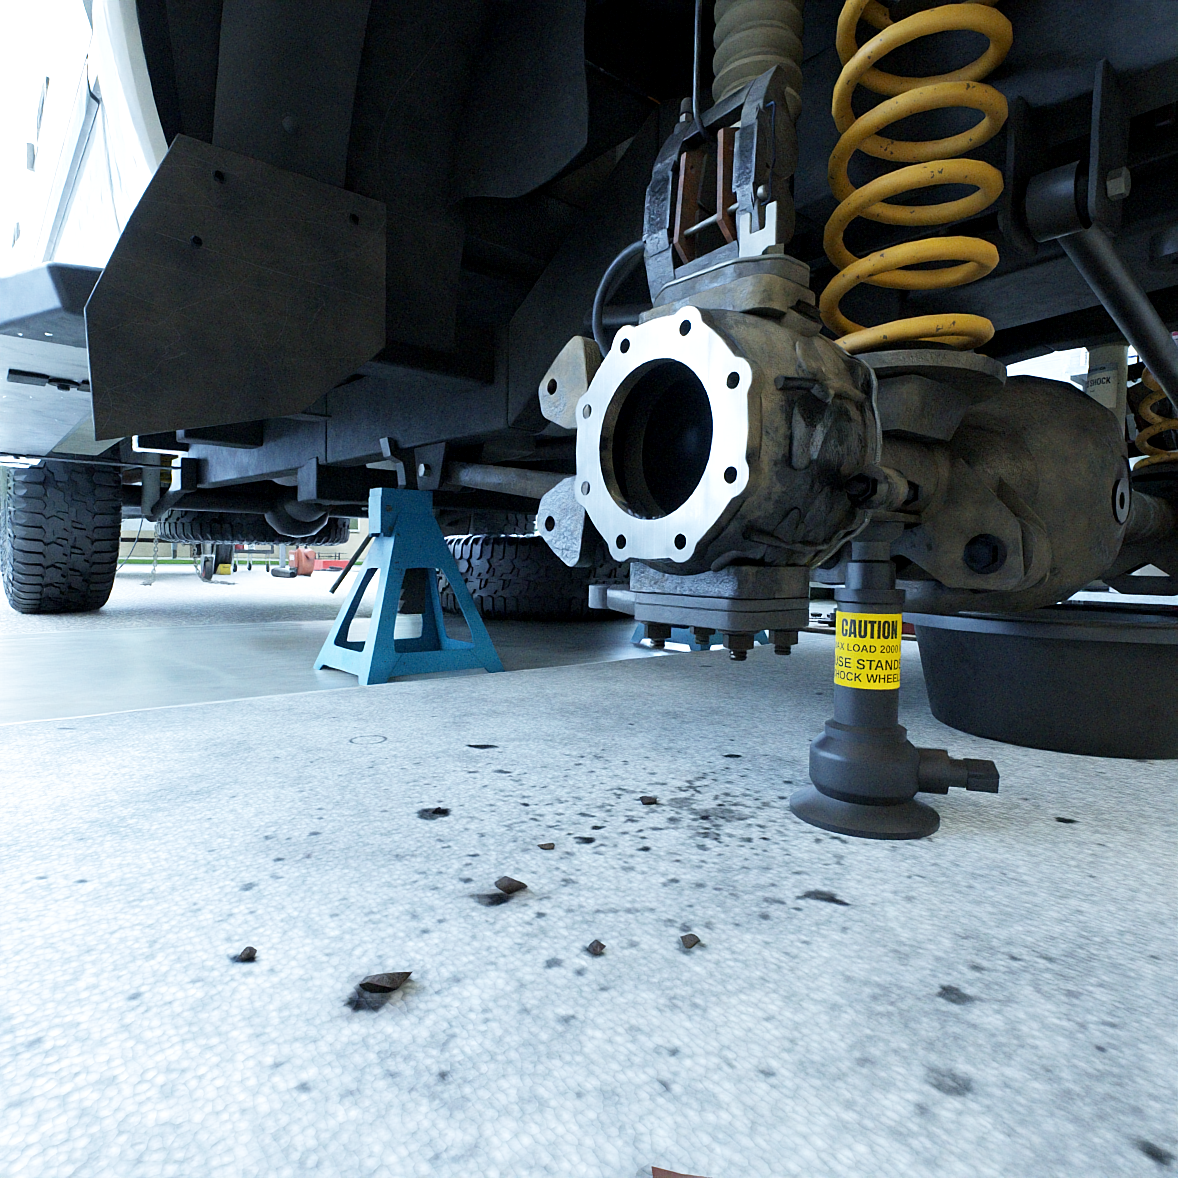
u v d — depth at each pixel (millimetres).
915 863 548
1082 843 593
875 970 404
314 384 814
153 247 710
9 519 2248
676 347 450
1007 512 606
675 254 612
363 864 529
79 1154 272
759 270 460
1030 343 1289
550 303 1038
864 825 601
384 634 1299
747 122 559
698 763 805
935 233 946
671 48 923
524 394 1092
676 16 894
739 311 456
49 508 2252
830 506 449
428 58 883
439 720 990
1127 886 515
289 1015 355
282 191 784
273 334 784
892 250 565
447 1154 275
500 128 883
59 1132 282
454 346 1107
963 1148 282
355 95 860
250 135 790
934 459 635
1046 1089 314
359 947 418
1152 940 441
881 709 624
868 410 464
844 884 510
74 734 881
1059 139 653
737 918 459
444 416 1264
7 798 654
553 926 445
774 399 419
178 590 4049
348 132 850
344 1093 305
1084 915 471
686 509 445
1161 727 836
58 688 1186
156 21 719
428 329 995
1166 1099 310
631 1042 340
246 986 378
